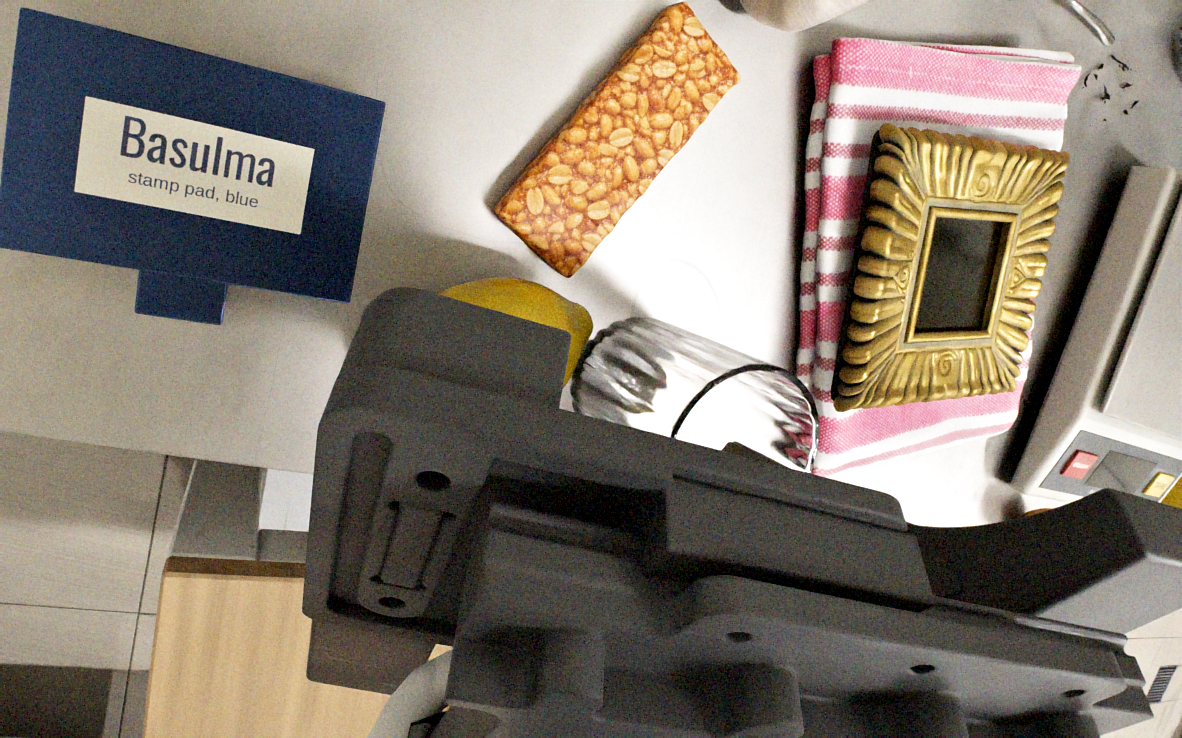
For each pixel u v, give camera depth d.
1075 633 0.079
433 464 0.063
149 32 0.224
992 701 0.072
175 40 0.228
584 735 0.066
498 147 0.281
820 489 0.069
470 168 0.279
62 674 1.101
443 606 0.091
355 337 0.066
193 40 0.230
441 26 0.260
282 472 0.918
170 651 0.280
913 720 0.069
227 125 0.225
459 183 0.279
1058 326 0.458
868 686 0.069
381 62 0.255
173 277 0.231
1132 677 0.077
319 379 0.277
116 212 0.219
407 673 0.125
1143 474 0.499
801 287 0.355
